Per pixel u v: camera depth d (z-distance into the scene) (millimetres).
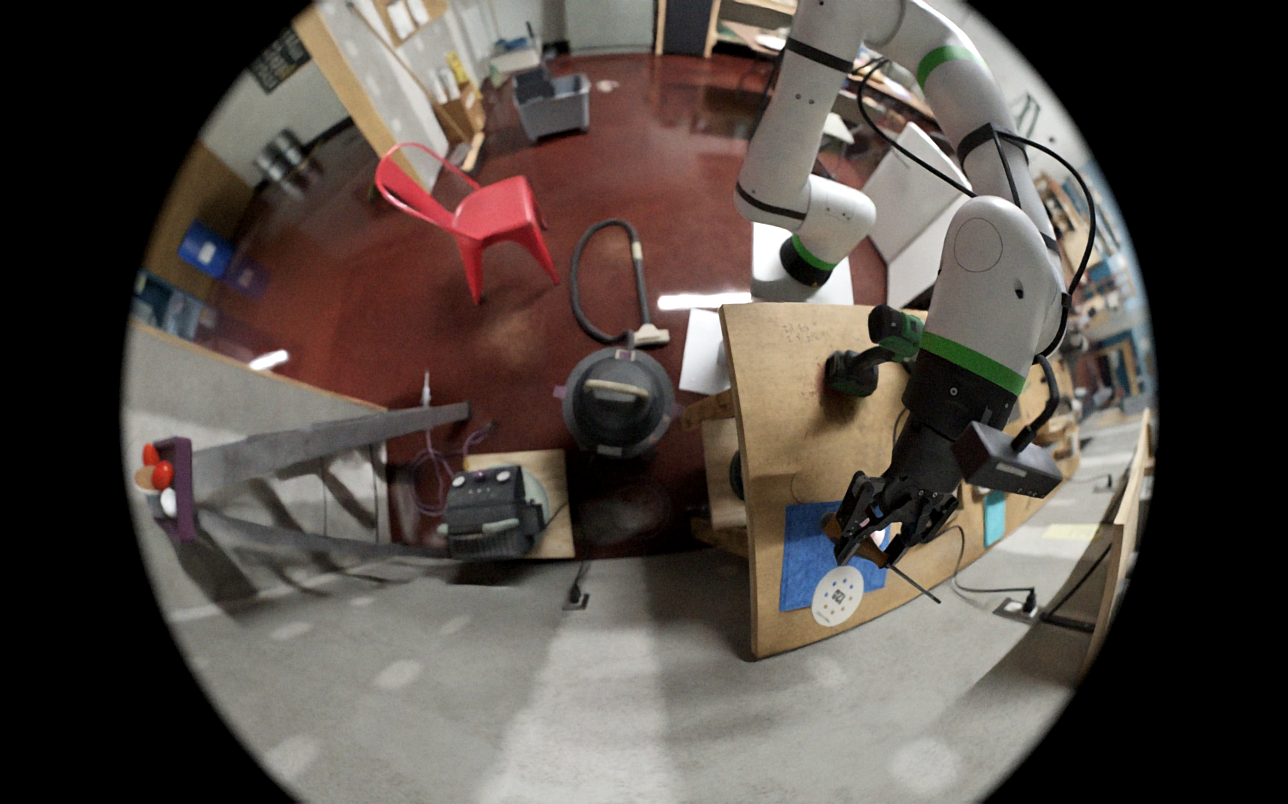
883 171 1268
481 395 1389
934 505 213
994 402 134
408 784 139
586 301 1482
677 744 277
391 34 630
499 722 311
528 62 1967
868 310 571
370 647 428
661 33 1826
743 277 1530
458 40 1305
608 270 1516
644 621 688
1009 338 116
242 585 374
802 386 534
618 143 1718
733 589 816
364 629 494
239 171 1370
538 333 1448
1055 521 375
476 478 915
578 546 1282
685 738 288
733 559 1090
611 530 1299
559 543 1182
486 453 1342
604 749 274
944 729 137
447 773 182
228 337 1433
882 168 1263
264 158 1423
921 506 211
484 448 1346
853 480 241
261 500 551
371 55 611
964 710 142
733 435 1072
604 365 911
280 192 1812
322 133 1926
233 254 1657
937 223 1084
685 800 178
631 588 925
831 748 202
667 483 1340
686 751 262
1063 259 2183
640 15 1632
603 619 713
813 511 490
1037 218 108
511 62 1914
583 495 1323
